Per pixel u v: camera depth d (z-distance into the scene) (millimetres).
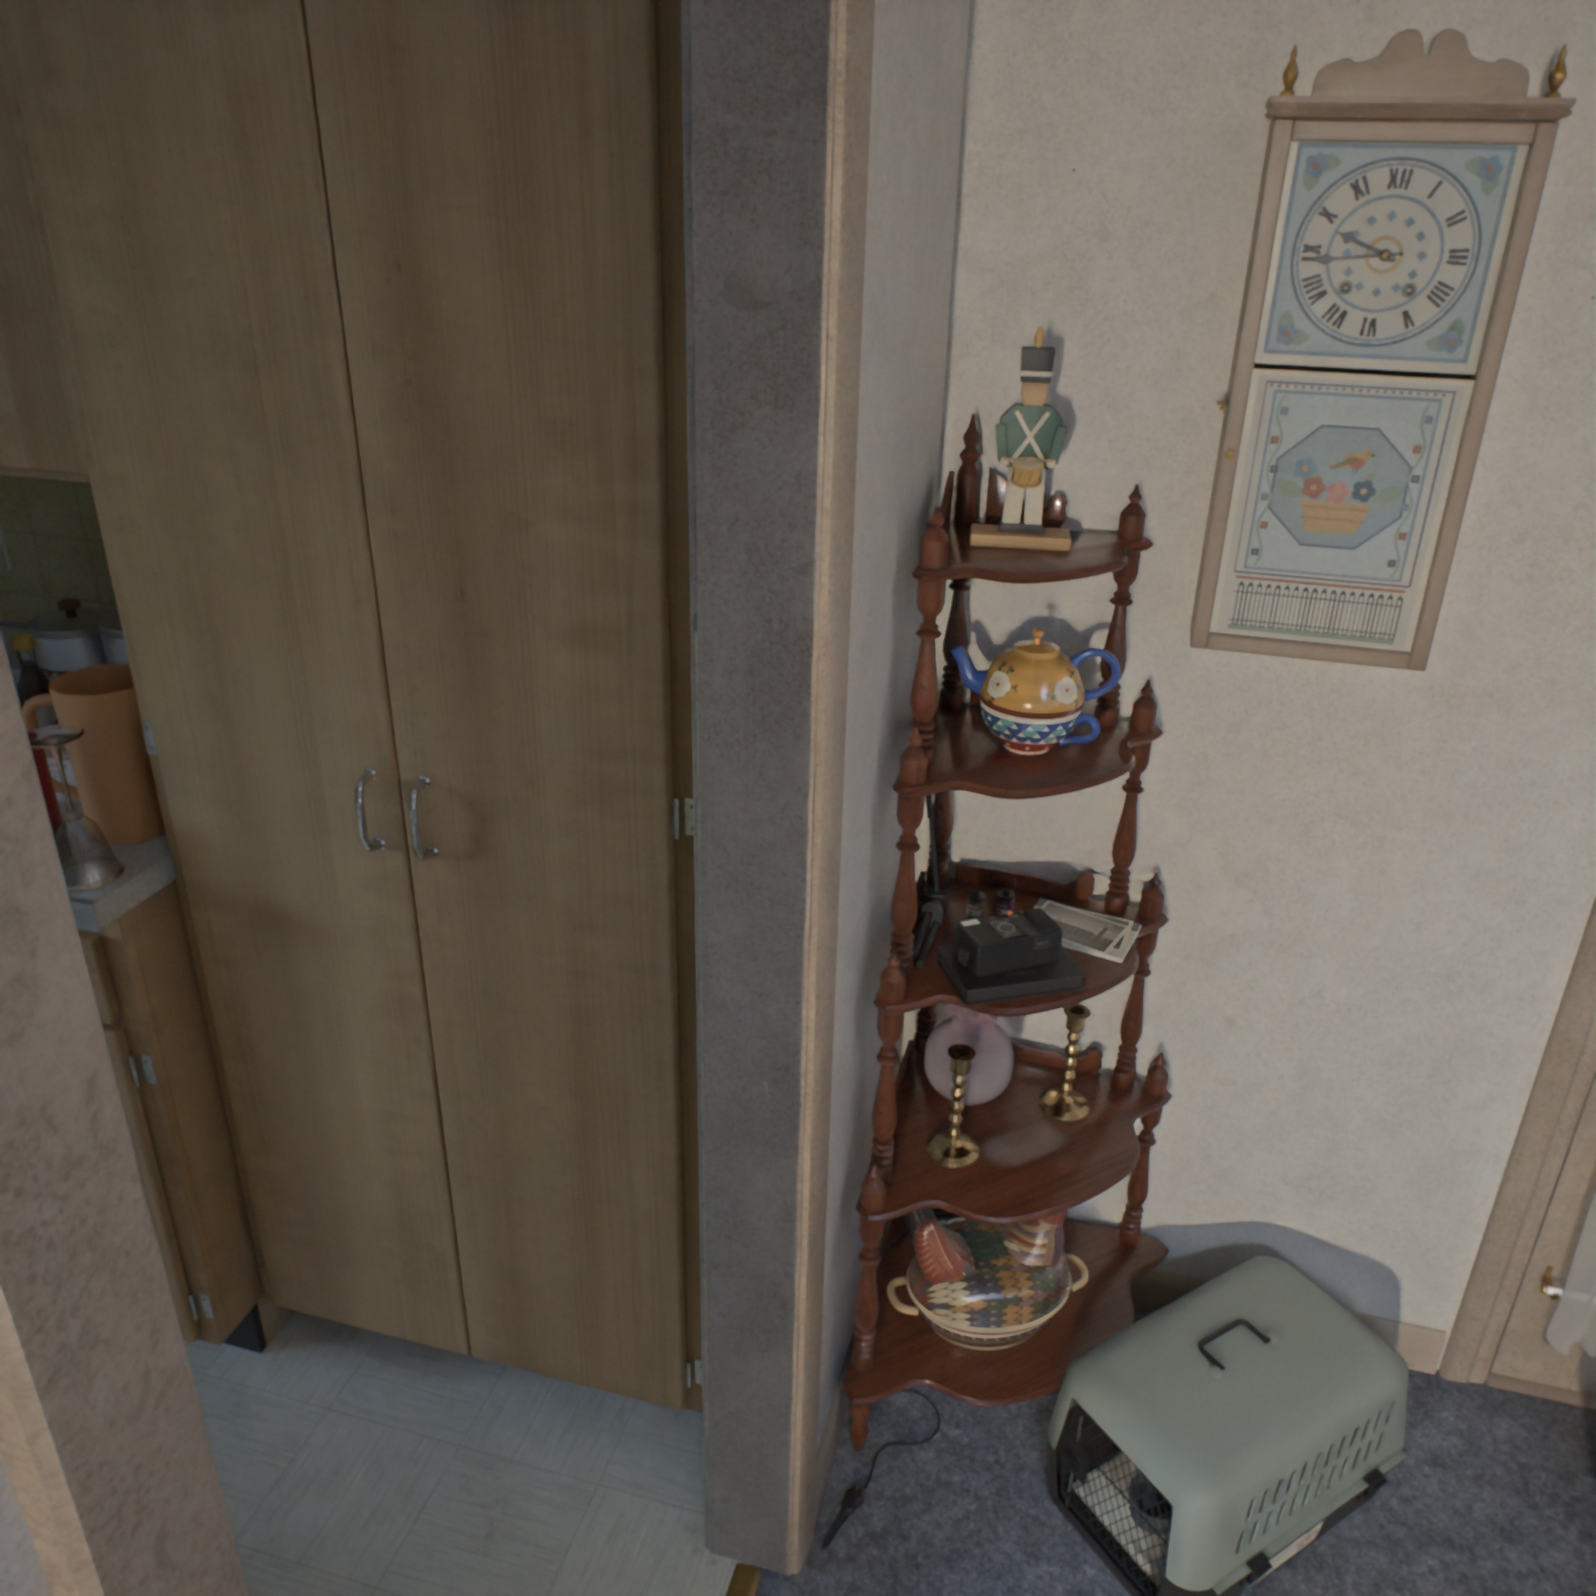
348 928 1669
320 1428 1980
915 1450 1969
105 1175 377
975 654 1835
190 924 1773
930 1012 2040
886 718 1608
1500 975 1821
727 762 1279
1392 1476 1947
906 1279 1956
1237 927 1899
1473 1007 1852
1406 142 1376
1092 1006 2021
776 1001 1384
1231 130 1490
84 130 1313
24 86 1311
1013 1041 2088
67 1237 362
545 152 1199
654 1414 2016
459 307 1283
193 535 1482
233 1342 2110
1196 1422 1703
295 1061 1800
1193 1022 1984
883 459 1378
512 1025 1662
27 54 1296
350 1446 1953
